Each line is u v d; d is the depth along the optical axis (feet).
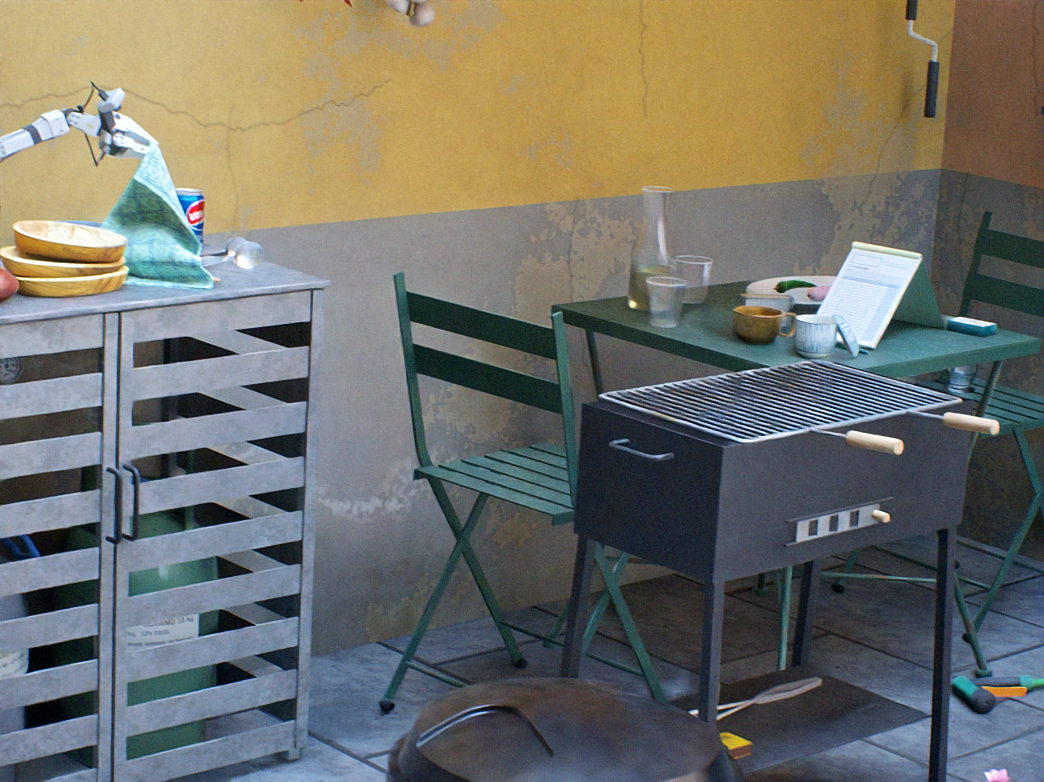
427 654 17.076
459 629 17.618
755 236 18.947
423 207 16.720
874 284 16.321
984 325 16.627
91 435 13.575
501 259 17.285
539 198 17.397
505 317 14.843
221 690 14.561
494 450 17.633
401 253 16.681
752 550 13.165
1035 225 19.608
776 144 18.882
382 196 16.467
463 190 16.921
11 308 13.218
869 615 18.412
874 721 14.431
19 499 15.102
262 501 15.074
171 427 13.920
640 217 18.090
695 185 18.396
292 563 14.819
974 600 18.888
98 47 14.781
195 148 15.403
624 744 10.255
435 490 15.953
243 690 14.671
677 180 18.260
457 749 10.300
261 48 15.566
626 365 18.324
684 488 13.086
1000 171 19.799
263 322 14.187
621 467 13.422
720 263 18.754
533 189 17.341
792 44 18.762
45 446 13.393
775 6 18.551
